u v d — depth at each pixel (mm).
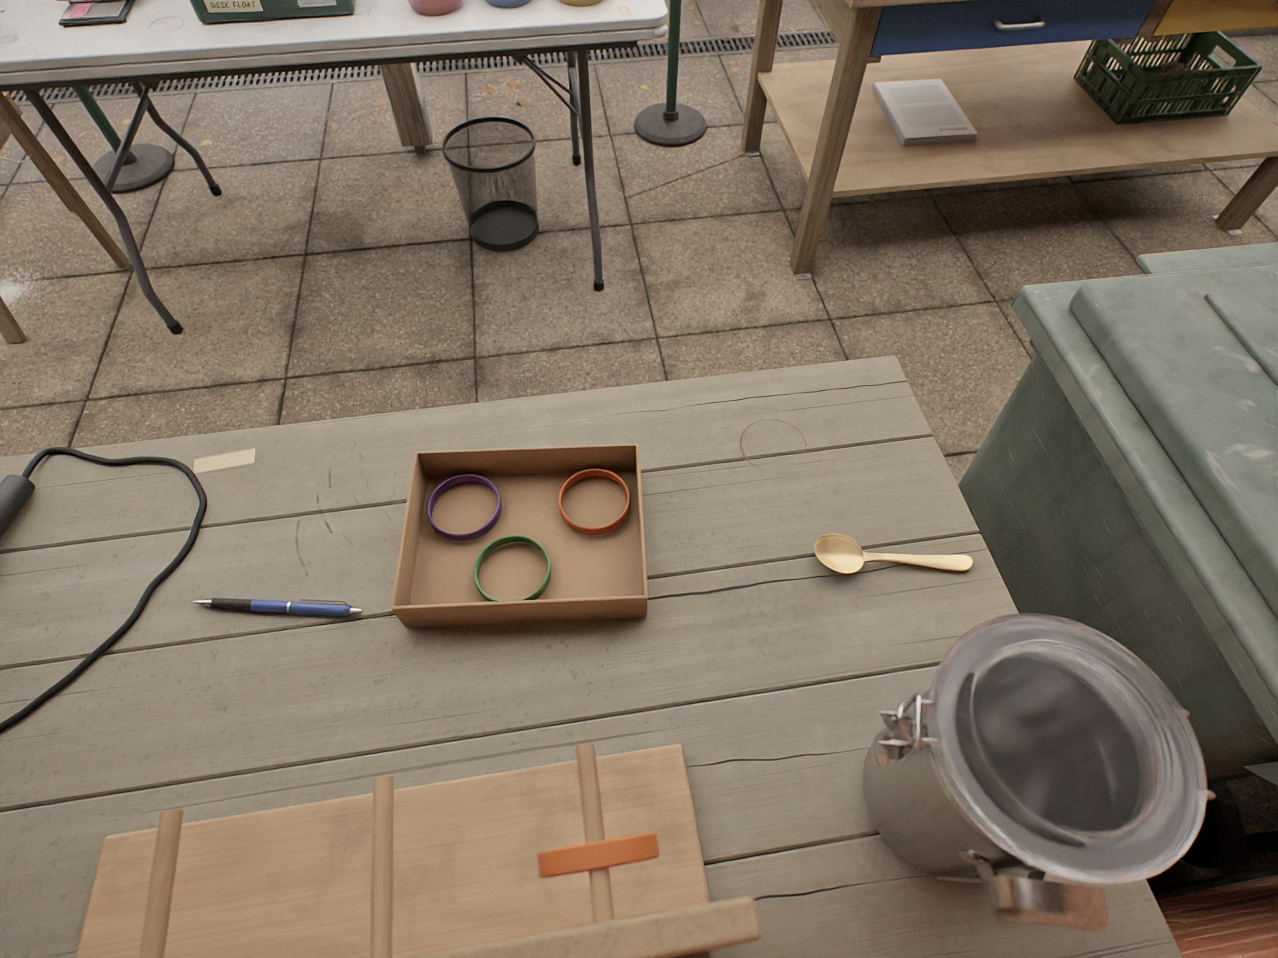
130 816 493
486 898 454
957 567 598
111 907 450
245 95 2600
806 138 1995
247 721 529
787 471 657
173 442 671
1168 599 646
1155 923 462
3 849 482
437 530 606
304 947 439
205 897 453
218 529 620
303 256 2111
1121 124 2041
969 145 1981
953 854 403
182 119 2510
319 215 2217
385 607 580
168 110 2542
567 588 588
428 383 1838
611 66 2731
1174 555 604
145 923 326
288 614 577
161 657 556
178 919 447
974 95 2126
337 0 1366
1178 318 687
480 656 558
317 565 601
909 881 474
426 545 609
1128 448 644
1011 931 459
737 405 701
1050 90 2145
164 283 2041
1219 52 2821
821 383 717
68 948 451
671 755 503
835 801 502
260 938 441
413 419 688
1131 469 641
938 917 463
